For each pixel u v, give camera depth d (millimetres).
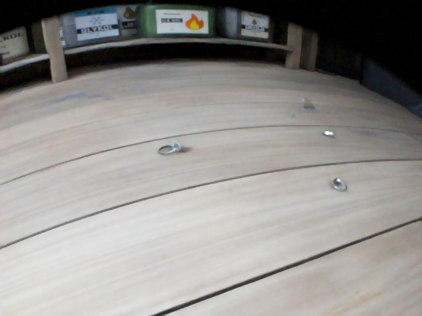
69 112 494
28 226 298
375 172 358
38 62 815
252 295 243
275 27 921
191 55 1002
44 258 272
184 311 237
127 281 254
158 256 267
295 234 279
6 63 656
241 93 547
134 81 630
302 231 282
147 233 283
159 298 245
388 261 261
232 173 336
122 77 676
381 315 229
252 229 283
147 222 291
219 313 235
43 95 622
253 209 299
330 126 453
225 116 445
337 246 272
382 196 323
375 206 309
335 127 452
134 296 246
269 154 365
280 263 260
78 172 349
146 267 261
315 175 339
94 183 332
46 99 587
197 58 929
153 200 309
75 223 295
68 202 315
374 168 366
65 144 399
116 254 270
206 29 685
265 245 271
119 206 310
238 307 237
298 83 690
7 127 488
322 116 485
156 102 497
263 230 282
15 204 322
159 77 653
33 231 293
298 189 320
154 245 274
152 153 366
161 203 306
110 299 246
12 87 802
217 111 461
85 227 291
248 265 259
